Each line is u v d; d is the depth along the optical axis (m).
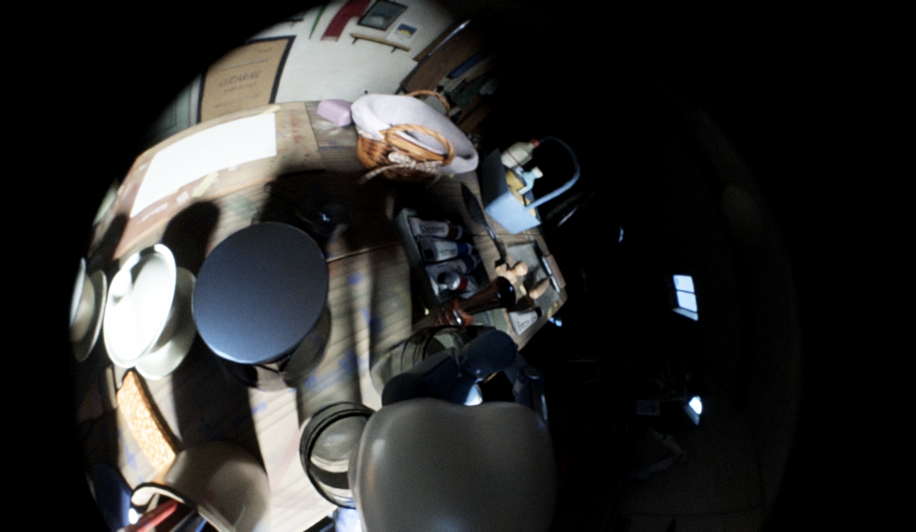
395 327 0.260
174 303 0.075
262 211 0.162
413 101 0.201
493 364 0.097
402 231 0.264
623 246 2.796
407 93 0.950
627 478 1.336
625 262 2.922
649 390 1.955
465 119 1.347
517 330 0.403
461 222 0.328
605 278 3.397
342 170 0.228
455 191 0.374
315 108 0.182
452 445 0.052
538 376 0.122
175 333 0.096
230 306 0.068
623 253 2.867
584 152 1.934
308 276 0.094
